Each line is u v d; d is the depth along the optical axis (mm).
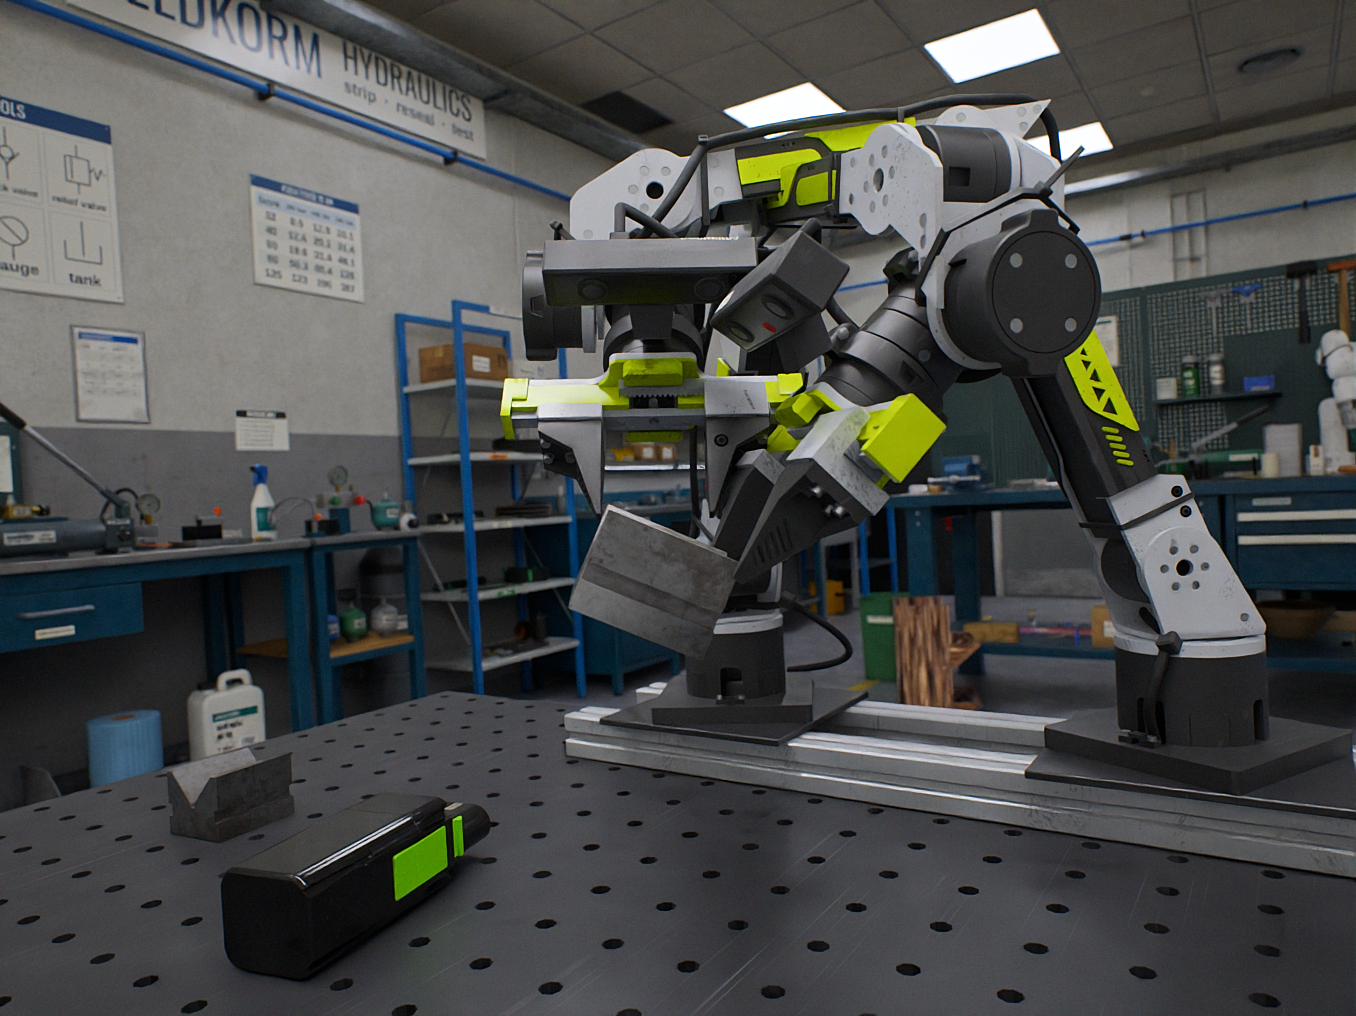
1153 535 619
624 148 5302
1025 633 3987
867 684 4356
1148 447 3610
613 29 4375
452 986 475
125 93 3165
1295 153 6037
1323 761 604
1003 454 4373
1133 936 487
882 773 703
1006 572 7183
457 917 554
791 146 602
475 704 1139
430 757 910
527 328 605
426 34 4312
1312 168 5989
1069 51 4871
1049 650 3657
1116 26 4624
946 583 7451
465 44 4438
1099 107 5648
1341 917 495
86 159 3046
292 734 1037
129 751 2611
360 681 3867
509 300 4708
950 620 6164
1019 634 3853
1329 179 5942
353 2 3704
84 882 641
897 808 697
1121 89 5396
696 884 582
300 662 3000
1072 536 6904
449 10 4125
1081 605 6514
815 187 551
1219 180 6281
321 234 3787
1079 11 4452
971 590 4425
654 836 667
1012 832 643
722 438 534
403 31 3913
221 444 3402
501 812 737
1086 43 4796
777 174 600
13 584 2334
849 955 484
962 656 3506
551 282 525
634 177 596
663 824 691
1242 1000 424
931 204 428
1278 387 3752
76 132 3024
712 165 603
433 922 549
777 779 755
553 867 621
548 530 4614
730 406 544
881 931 508
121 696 3078
